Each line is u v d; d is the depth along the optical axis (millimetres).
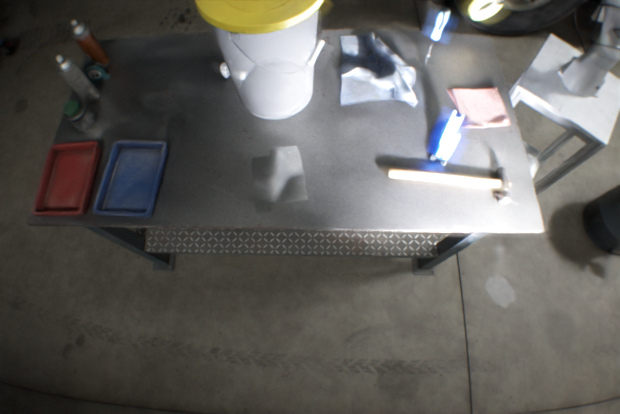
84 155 1035
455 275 1725
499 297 1676
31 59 2408
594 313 1622
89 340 1649
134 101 1110
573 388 1497
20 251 1831
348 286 1720
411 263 1754
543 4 2031
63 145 1016
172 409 1531
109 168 985
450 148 900
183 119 1074
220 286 1737
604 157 1953
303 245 1493
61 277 1771
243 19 710
